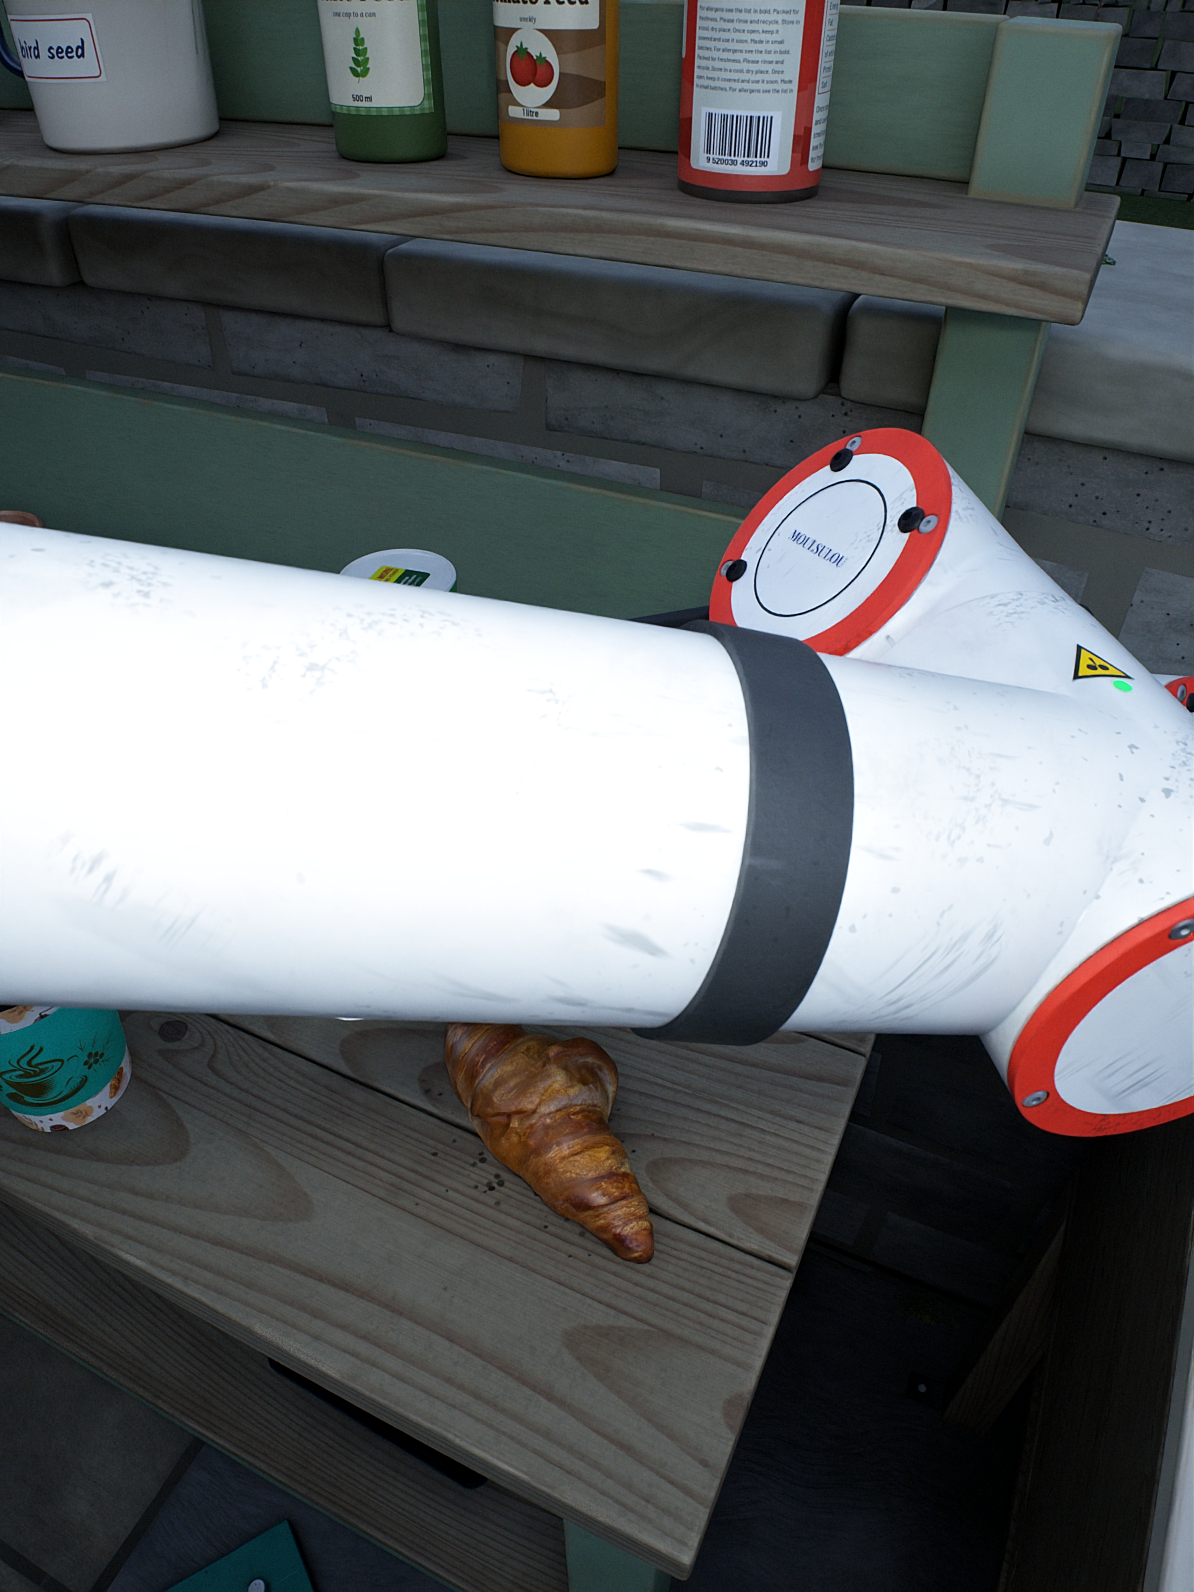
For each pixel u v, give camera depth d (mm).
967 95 535
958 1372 1182
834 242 460
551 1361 446
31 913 140
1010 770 191
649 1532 397
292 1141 525
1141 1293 610
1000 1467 1159
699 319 678
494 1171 514
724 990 176
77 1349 988
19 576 144
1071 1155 1059
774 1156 520
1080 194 531
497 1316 460
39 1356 1243
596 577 818
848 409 709
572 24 506
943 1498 1136
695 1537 396
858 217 494
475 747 156
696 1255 482
